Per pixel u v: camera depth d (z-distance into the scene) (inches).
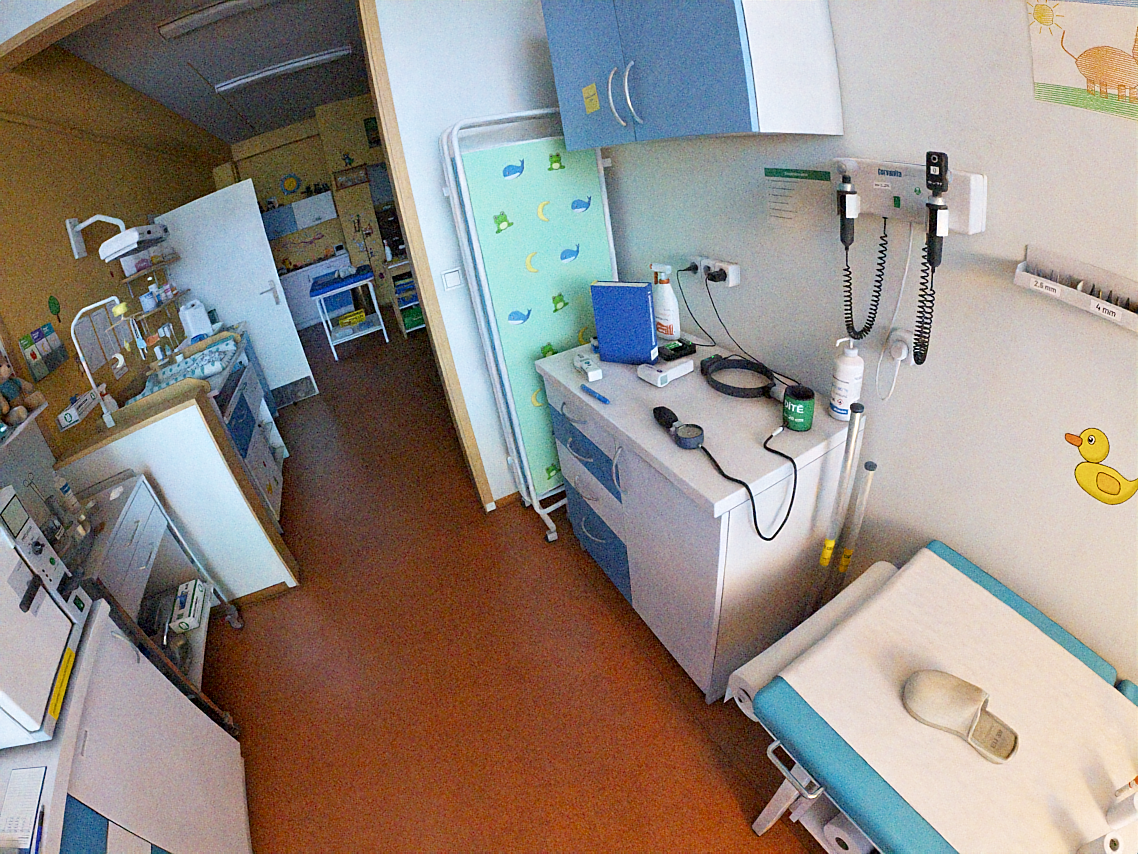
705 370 52.28
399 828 42.57
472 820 43.53
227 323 138.20
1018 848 12.21
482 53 59.46
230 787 39.98
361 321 203.07
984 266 26.08
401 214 65.29
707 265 55.37
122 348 85.98
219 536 71.04
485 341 70.01
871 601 32.47
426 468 110.02
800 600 50.98
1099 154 14.13
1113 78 10.64
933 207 24.22
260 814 42.34
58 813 14.11
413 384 153.95
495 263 62.05
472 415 83.99
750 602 44.76
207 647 68.17
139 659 36.21
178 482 64.45
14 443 42.19
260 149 213.98
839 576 46.83
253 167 223.38
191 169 160.75
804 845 34.30
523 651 64.80
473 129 64.39
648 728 51.67
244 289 136.81
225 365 89.79
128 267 88.90
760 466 37.80
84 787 18.90
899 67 24.79
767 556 42.26
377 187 262.00
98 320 75.82
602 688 57.81
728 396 48.12
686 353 57.71
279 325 147.06
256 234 131.71
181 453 63.22
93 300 74.37
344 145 213.13
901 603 31.34
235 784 41.37
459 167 54.25
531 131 68.03
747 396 46.82
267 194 234.10
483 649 65.88
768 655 35.55
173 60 77.27
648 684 57.17
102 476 57.18
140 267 91.93
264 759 49.98
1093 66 11.46
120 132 82.64
